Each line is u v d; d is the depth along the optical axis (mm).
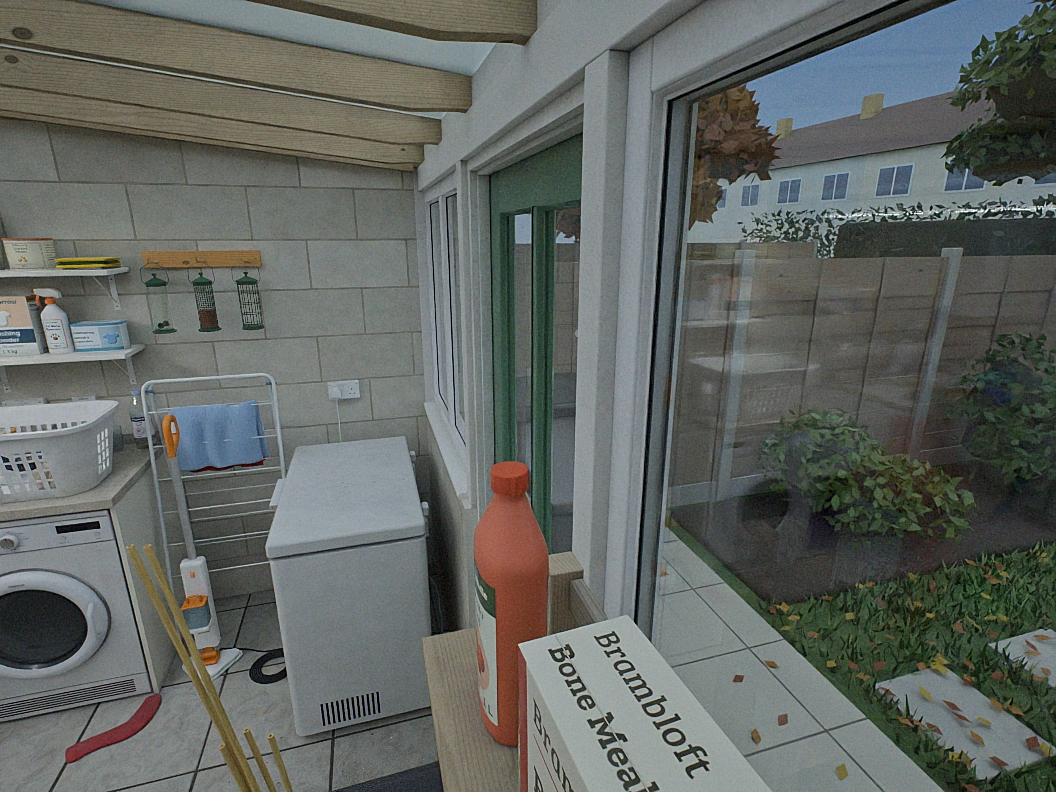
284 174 2383
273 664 2387
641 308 636
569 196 943
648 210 605
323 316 2588
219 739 2031
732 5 440
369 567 1886
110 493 2003
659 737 242
